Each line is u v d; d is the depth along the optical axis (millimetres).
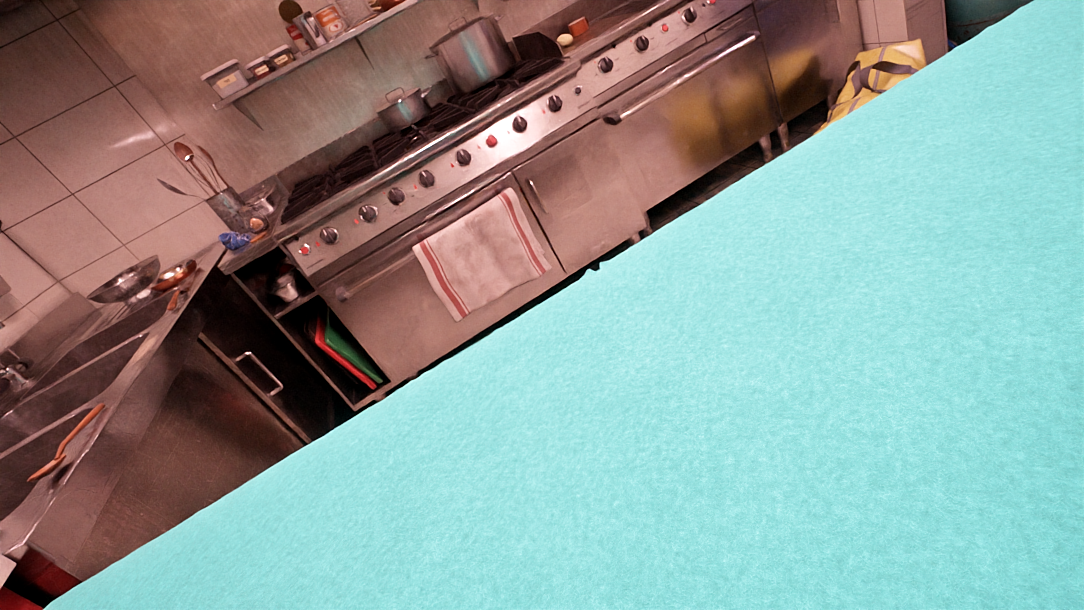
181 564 476
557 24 2582
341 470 485
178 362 1459
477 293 2067
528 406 448
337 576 391
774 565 268
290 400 1960
